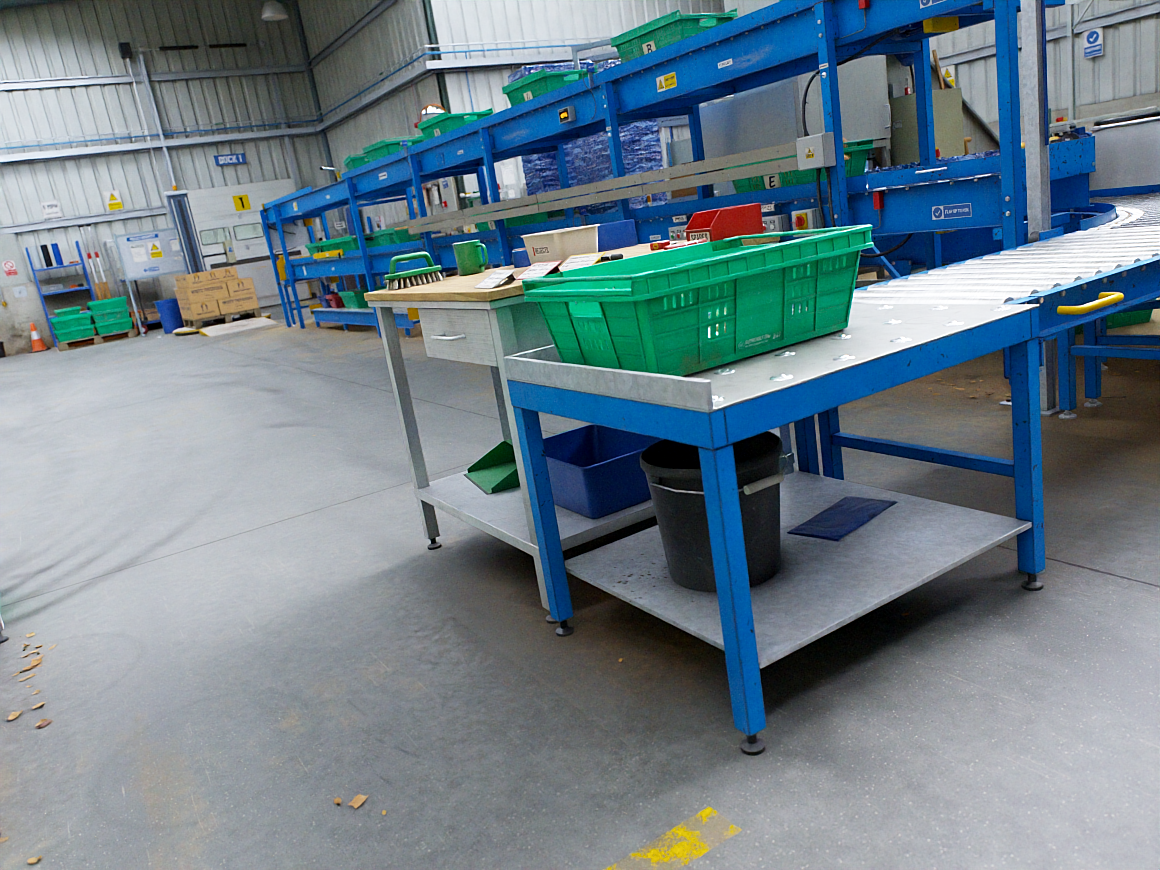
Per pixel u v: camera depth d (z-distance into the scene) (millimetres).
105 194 16634
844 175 3696
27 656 2440
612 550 2084
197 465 4488
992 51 12364
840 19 3564
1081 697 1534
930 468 2762
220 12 17311
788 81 4973
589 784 1514
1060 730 1458
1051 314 1956
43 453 5538
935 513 1996
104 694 2139
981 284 2115
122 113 16666
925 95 3893
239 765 1743
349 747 1744
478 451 3863
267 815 1572
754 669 1489
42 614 2743
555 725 1705
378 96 15188
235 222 17815
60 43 16038
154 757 1822
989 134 5859
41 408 7769
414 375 6247
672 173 4474
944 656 1725
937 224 3438
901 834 1290
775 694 1690
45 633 2585
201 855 1493
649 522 2690
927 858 1238
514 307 2007
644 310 1529
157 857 1507
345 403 5577
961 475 2661
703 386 1356
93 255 16711
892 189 3568
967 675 1651
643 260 1957
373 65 15435
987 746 1448
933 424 3202
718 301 1613
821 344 1732
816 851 1284
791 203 4039
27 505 4218
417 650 2105
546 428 4079
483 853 1390
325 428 4897
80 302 16647
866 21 3467
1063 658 1656
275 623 2392
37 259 15970
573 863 1337
